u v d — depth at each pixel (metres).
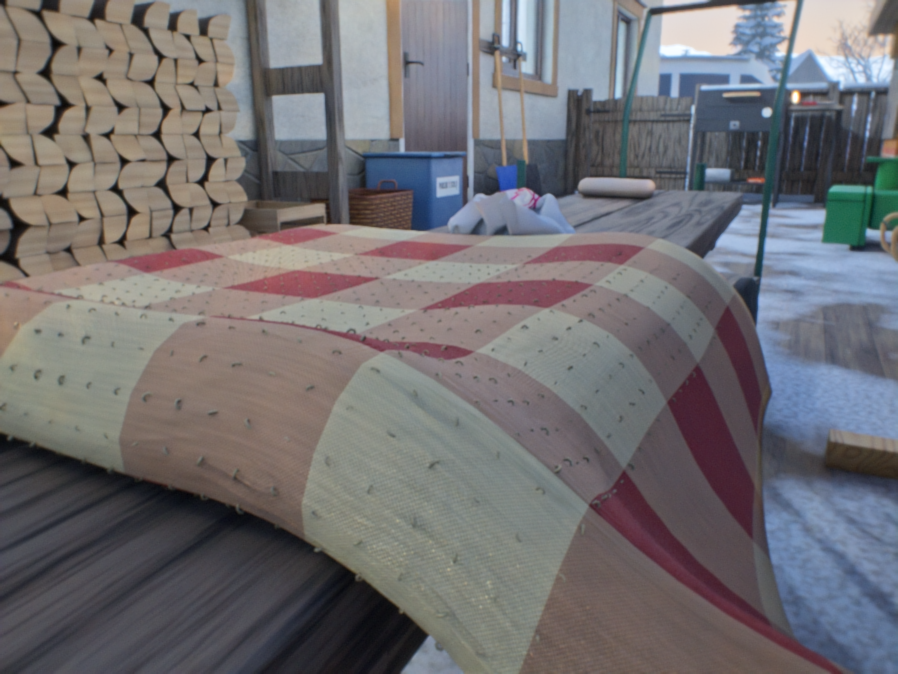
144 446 0.161
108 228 2.012
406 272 0.385
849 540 0.924
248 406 0.152
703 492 0.234
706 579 0.181
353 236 0.516
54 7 1.804
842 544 0.915
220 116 2.350
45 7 1.821
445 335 0.231
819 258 3.146
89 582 0.145
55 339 0.190
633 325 0.274
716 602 0.135
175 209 2.277
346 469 0.139
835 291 2.458
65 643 0.127
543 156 6.353
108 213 2.012
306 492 0.140
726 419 0.298
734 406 0.318
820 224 4.430
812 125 5.862
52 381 0.181
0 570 0.149
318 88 2.840
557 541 0.132
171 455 0.157
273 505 0.144
